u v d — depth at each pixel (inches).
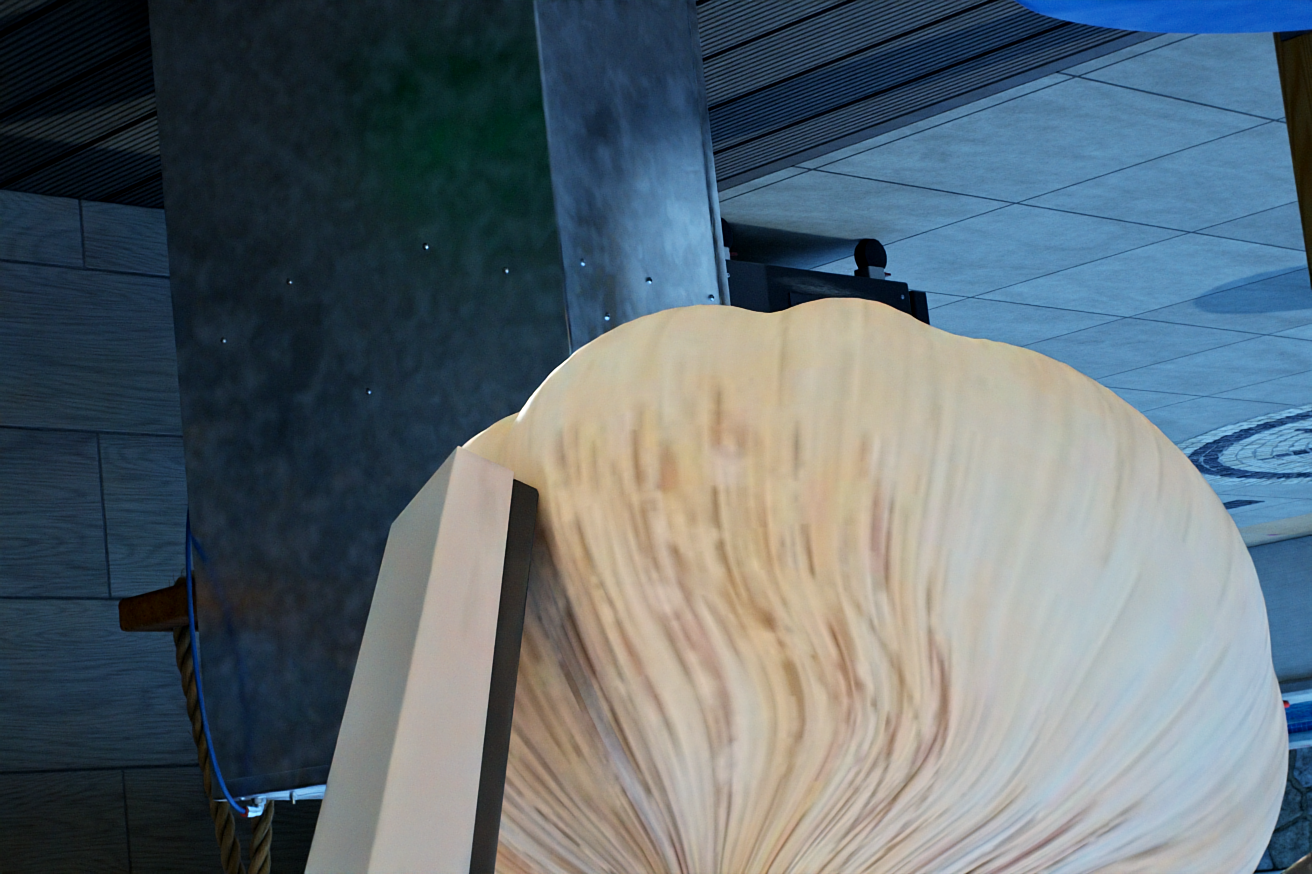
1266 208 176.29
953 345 6.86
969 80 142.12
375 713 6.17
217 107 111.34
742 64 135.48
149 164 141.39
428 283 105.44
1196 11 46.25
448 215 105.27
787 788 6.51
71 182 142.90
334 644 106.08
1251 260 190.74
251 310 109.55
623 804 6.62
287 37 109.90
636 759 6.55
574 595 6.59
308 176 108.75
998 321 201.77
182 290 111.38
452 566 6.34
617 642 6.52
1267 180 169.20
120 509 143.72
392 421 105.69
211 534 109.52
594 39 107.48
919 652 6.47
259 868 119.14
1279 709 7.18
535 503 6.63
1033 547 6.55
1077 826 6.63
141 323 146.89
